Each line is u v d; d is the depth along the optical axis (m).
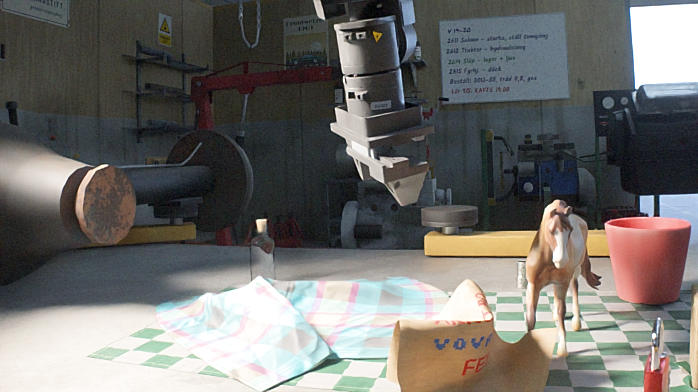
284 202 5.416
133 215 0.725
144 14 4.469
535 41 4.726
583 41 4.619
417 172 0.460
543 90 4.712
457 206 1.002
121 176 0.704
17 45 3.147
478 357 0.399
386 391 0.417
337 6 0.536
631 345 0.472
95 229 0.648
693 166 1.951
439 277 0.810
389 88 0.490
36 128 3.294
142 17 4.442
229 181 1.359
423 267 0.888
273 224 5.452
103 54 3.955
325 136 5.292
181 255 1.057
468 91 4.899
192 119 5.213
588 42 4.607
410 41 0.543
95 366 0.471
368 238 3.176
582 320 0.558
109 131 4.011
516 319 0.581
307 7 5.339
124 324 0.603
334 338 0.543
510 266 0.855
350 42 0.479
